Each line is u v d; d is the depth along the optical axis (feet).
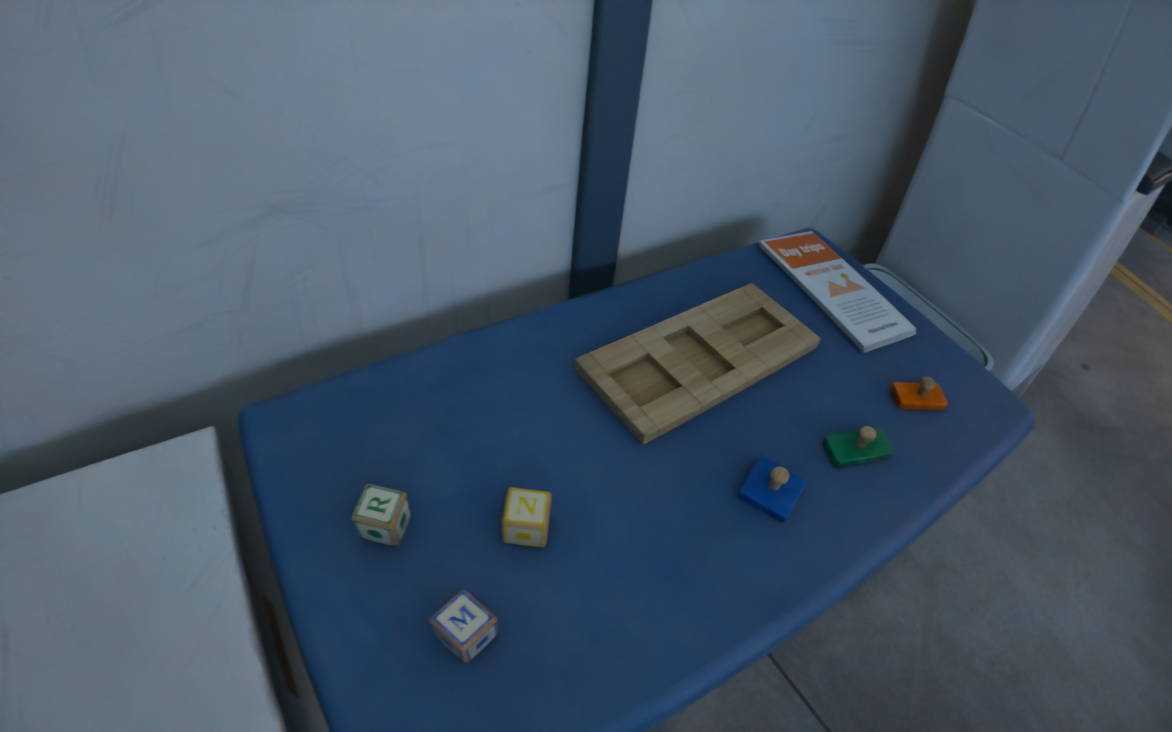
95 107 1.202
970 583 2.961
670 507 1.637
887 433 1.868
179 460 1.596
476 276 2.275
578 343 2.069
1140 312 5.140
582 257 2.435
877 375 2.060
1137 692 2.387
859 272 2.510
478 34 1.643
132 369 1.726
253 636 1.273
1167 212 6.939
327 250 1.869
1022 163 2.396
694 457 1.763
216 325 1.813
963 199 2.752
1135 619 2.719
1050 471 3.557
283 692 1.378
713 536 1.578
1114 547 3.102
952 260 2.929
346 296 2.025
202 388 1.931
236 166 1.527
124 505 1.463
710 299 2.289
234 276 1.742
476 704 1.225
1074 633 2.694
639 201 2.447
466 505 1.598
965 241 2.821
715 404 1.905
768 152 2.642
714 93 2.247
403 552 1.482
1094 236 2.188
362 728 1.155
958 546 3.138
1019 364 2.748
